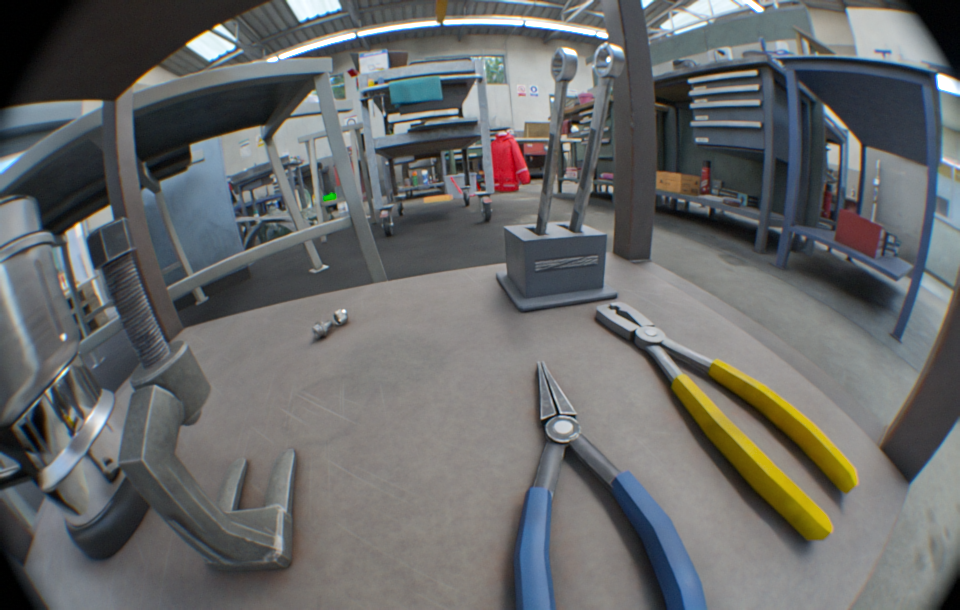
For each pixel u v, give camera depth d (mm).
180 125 417
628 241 350
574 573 80
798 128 522
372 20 3554
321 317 283
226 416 156
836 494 63
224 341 258
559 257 249
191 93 249
